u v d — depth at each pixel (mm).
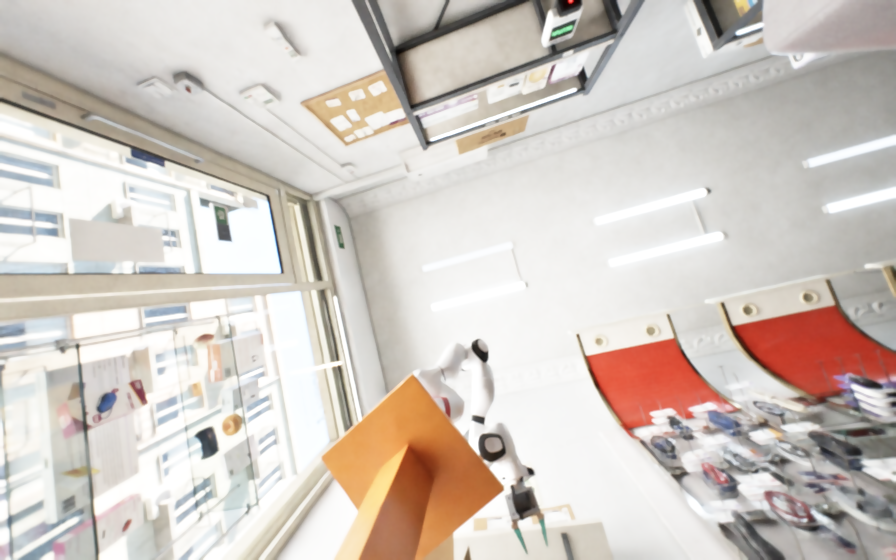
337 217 2729
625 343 1881
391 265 2859
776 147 2326
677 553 920
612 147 2558
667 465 1247
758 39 1441
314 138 1727
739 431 1210
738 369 1862
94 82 1054
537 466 1466
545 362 2514
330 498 1642
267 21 1001
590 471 1344
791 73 2327
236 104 1322
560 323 2528
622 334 1888
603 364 1889
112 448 780
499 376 2559
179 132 1401
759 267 2286
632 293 2441
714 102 2434
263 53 1113
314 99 1400
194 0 885
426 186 2811
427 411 534
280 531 1484
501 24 1159
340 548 380
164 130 1347
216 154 1610
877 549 791
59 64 964
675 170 2451
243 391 1113
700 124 2442
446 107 1263
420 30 1191
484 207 2730
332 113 1541
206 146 1550
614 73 1870
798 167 2288
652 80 2086
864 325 1995
